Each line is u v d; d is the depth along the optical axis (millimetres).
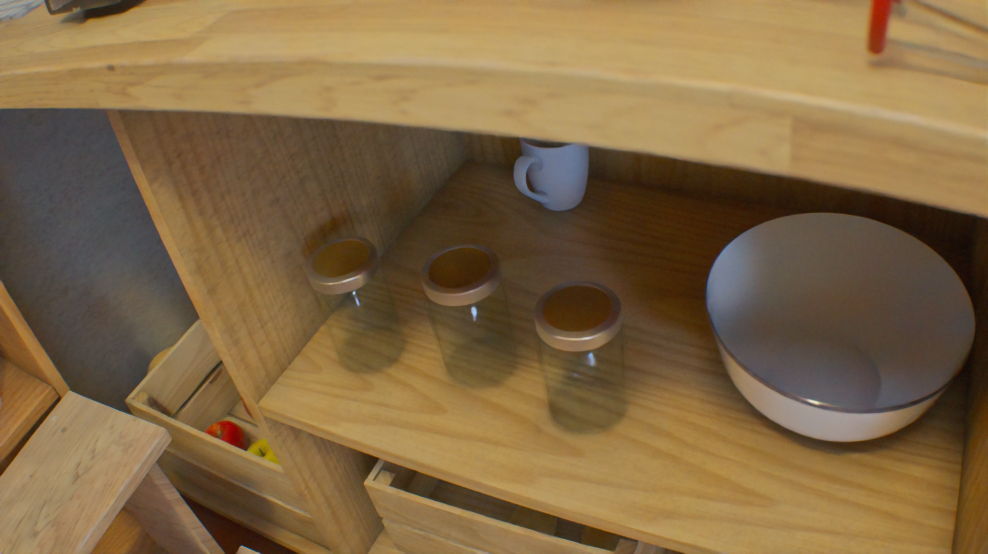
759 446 672
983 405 576
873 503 601
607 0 376
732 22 338
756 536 604
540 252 930
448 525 945
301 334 862
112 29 529
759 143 300
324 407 794
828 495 618
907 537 568
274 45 404
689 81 298
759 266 753
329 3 445
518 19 371
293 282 833
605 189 1009
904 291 709
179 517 844
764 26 331
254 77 407
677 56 315
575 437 717
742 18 340
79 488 728
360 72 372
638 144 329
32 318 1133
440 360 820
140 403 1093
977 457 552
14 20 710
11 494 731
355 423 771
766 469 652
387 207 966
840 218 730
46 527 691
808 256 757
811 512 609
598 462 692
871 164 280
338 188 870
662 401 732
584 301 664
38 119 1065
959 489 591
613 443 705
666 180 984
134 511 929
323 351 859
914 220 839
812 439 666
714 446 682
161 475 804
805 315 759
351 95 385
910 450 632
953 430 636
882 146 272
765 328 751
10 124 1017
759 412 701
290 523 1086
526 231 965
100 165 1206
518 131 354
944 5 340
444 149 1059
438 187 1066
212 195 697
